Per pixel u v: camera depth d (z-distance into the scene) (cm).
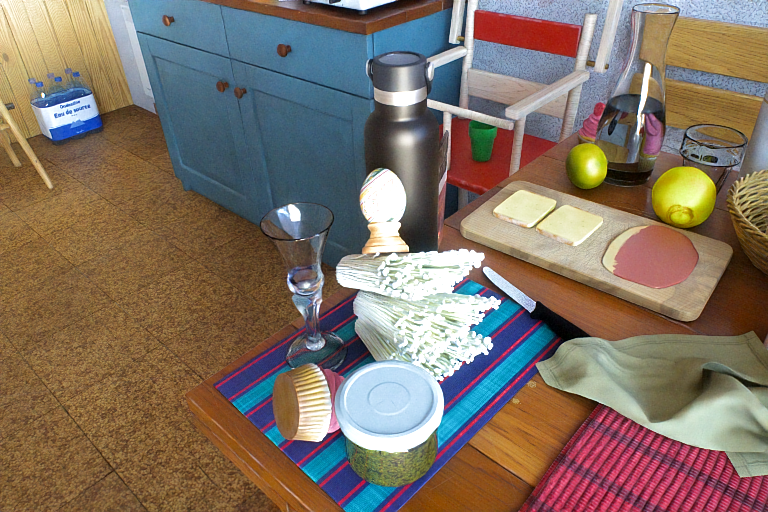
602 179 82.8
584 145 82.7
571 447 49.2
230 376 57.6
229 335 173.3
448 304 52.6
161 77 213.3
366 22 131.0
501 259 72.1
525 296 65.1
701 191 71.7
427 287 49.9
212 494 130.5
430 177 56.9
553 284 67.7
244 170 201.1
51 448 142.4
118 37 313.7
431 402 44.8
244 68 173.3
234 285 193.2
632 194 83.7
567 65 147.2
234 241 214.9
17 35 282.8
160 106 223.4
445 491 46.7
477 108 172.4
